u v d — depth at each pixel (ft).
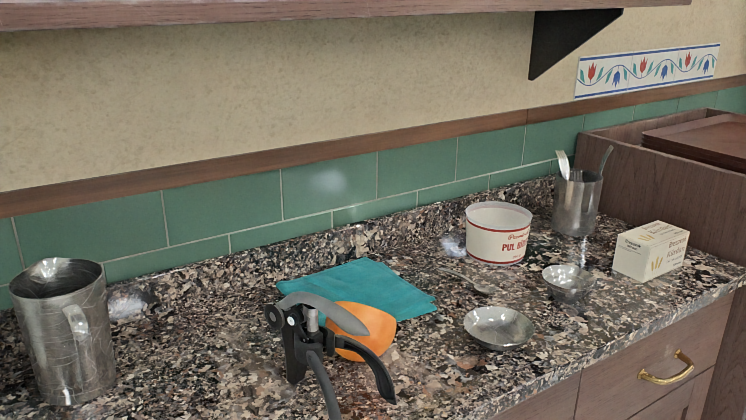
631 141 5.039
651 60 4.944
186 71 2.888
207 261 3.201
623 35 4.664
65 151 2.703
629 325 3.092
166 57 2.816
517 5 2.842
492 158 4.281
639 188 4.330
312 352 2.375
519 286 3.458
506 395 2.587
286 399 2.531
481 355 2.836
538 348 2.894
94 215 2.863
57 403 2.462
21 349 2.790
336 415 2.244
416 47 3.600
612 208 4.555
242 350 2.850
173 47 2.819
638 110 5.102
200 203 3.146
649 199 4.281
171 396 2.540
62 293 2.601
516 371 2.726
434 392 2.584
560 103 4.485
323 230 3.597
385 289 3.377
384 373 2.481
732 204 3.802
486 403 2.528
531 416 2.857
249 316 3.127
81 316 2.242
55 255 2.823
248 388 2.594
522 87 4.221
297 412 2.458
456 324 3.081
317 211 3.580
